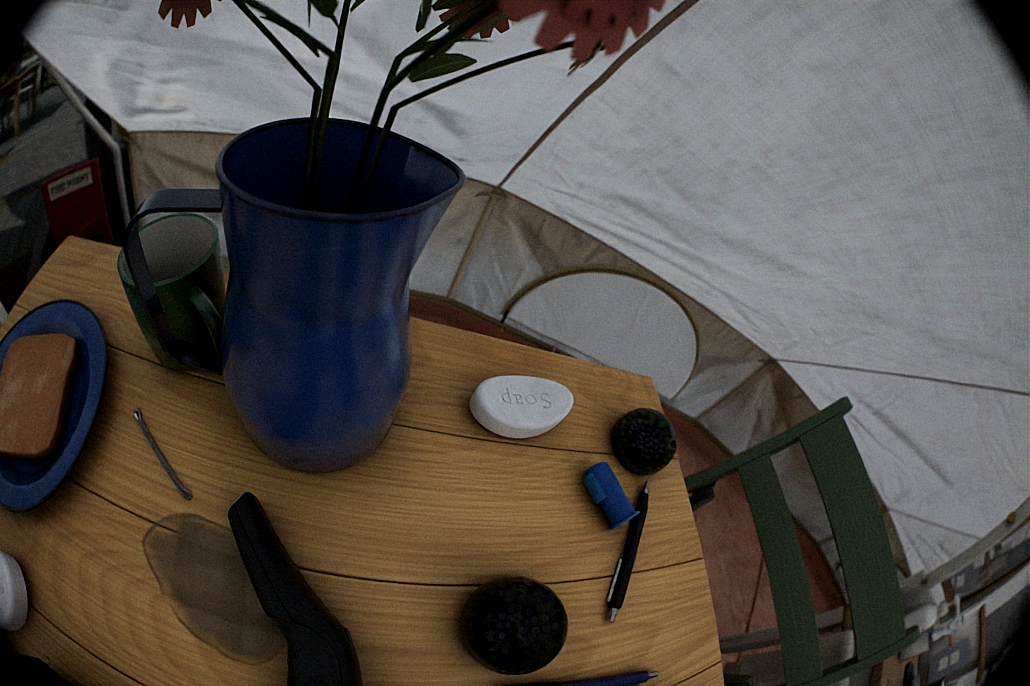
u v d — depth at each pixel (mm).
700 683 201
